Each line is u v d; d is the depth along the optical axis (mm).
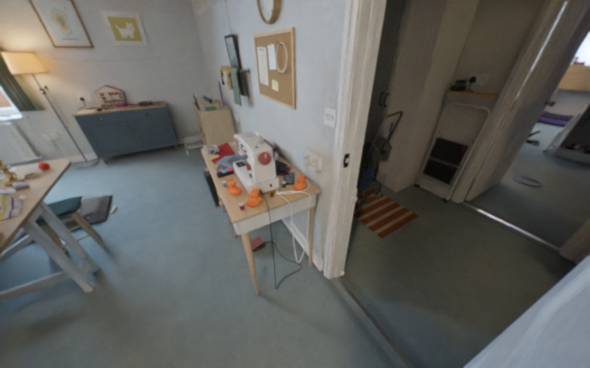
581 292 352
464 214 2186
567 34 1658
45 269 1661
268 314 1365
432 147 2427
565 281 424
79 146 3250
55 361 1163
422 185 2642
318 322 1322
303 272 1623
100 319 1346
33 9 2474
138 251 1806
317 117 1132
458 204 2329
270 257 1744
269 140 1880
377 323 1313
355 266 1665
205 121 2604
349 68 829
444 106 2201
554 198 2411
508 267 1648
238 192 1216
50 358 1175
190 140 3738
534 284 1527
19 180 1381
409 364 1140
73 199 1676
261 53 1500
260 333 1273
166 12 3067
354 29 759
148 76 3288
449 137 2242
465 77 1979
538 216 2152
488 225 2046
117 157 3446
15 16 2448
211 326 1307
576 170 2968
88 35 2789
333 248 1390
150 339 1250
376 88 2334
